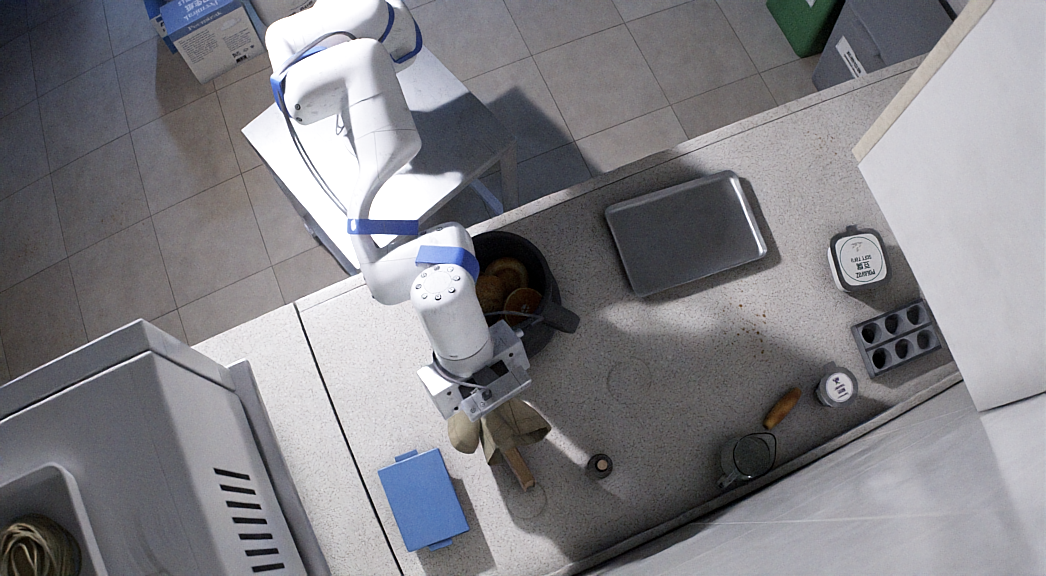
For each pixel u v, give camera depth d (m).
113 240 2.371
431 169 1.698
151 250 2.365
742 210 1.540
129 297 2.331
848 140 1.583
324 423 1.441
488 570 1.390
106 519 0.681
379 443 1.435
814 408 1.463
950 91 0.708
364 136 1.069
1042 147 0.615
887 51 2.062
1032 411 0.680
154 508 0.685
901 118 0.805
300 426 1.438
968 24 0.643
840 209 1.550
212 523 0.692
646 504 1.421
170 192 2.408
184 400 0.758
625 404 1.459
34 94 2.485
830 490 0.911
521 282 1.420
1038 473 0.451
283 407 1.445
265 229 2.386
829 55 2.346
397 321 1.484
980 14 0.621
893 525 0.545
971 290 0.802
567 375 1.469
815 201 1.552
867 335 1.492
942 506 0.518
